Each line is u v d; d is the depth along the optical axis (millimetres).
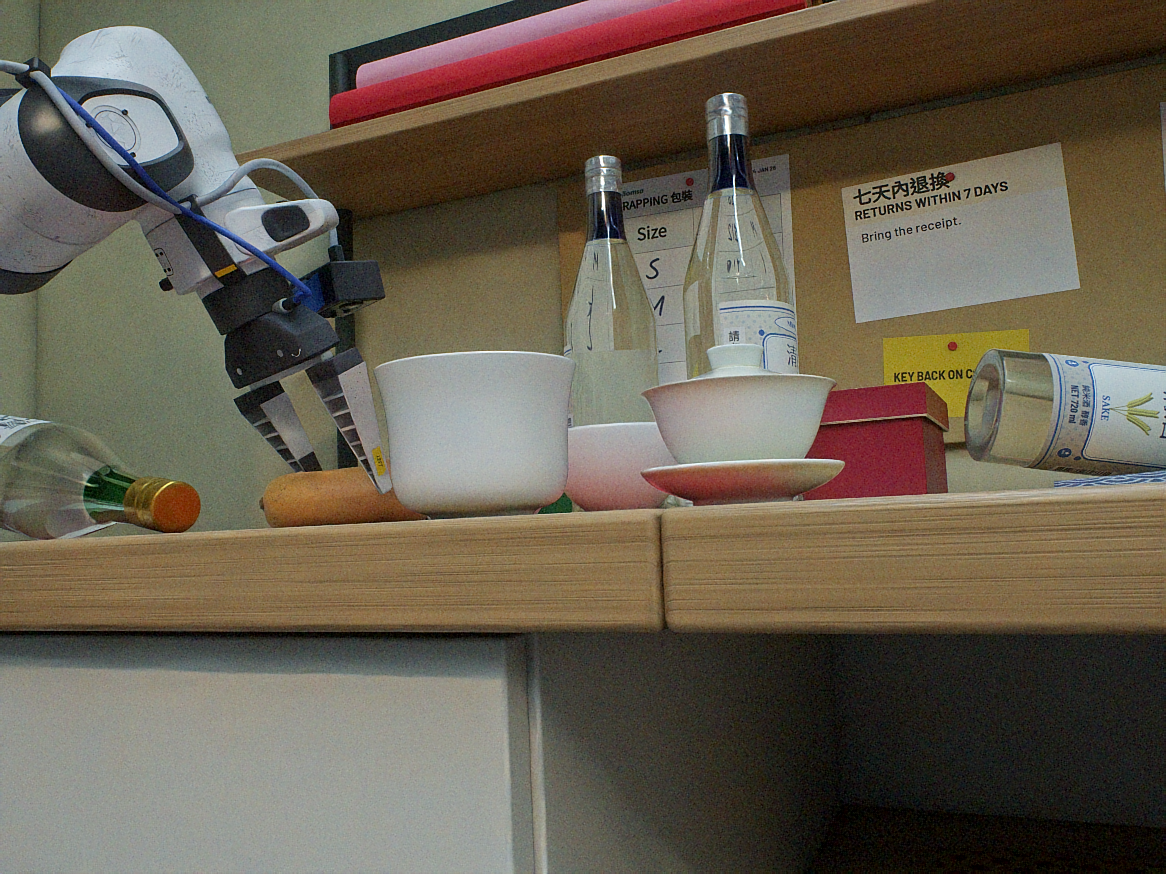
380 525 327
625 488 608
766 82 875
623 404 720
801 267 965
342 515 738
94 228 606
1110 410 590
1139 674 815
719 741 545
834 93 903
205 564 356
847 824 844
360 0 1233
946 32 798
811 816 770
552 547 299
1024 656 852
